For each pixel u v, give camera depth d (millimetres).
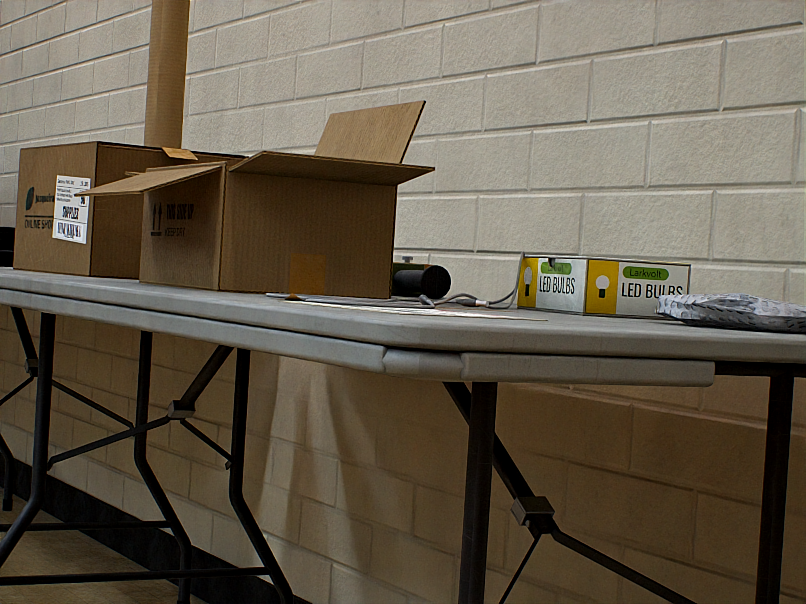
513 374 1299
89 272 2470
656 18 2297
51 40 4948
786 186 2046
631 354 1355
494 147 2665
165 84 2952
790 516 2013
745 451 2091
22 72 5222
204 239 2006
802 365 1695
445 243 2791
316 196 2010
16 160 5238
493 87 2676
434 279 2395
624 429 2320
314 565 3185
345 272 2033
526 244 2567
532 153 2564
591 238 2412
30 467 4908
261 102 3516
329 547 3131
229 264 1962
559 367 1321
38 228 2676
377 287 2054
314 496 3199
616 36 2380
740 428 2102
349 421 3080
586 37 2447
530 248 2556
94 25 4579
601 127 2403
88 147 2495
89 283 1977
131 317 1823
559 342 1317
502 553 2589
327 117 3224
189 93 3900
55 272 2598
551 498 2474
